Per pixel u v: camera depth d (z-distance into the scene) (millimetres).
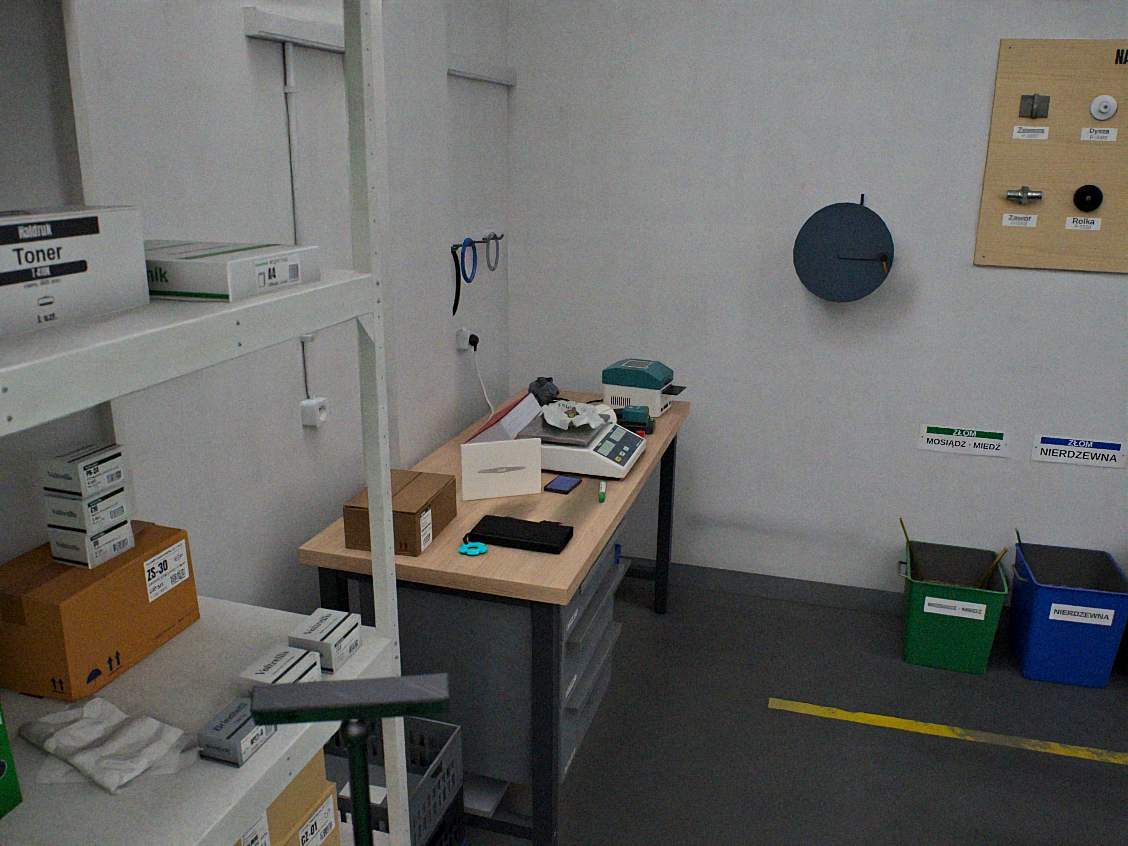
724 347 3513
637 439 2790
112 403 1636
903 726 2893
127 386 933
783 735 2848
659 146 3374
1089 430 3209
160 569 1531
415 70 2491
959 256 3178
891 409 3394
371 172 1374
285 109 2135
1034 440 3272
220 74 1900
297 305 1220
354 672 1490
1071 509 3302
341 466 2554
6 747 1137
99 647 1406
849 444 3476
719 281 3448
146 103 1706
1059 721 2914
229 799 1188
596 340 3655
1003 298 3174
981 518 3407
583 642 2132
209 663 1506
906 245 3220
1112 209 2980
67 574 1415
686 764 2709
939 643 3192
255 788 1226
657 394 3170
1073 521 3312
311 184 2273
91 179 1536
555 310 3670
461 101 3088
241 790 1206
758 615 3597
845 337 3370
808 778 2648
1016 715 2948
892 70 3076
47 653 1360
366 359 1452
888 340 3328
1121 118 2899
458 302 3076
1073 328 3133
